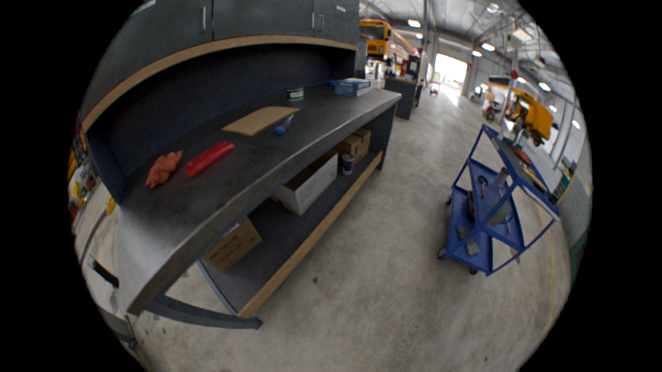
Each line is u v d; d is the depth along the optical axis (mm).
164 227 223
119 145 264
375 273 961
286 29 550
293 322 721
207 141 505
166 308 172
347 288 893
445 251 897
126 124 270
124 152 306
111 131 189
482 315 556
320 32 721
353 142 1261
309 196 1053
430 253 1034
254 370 433
